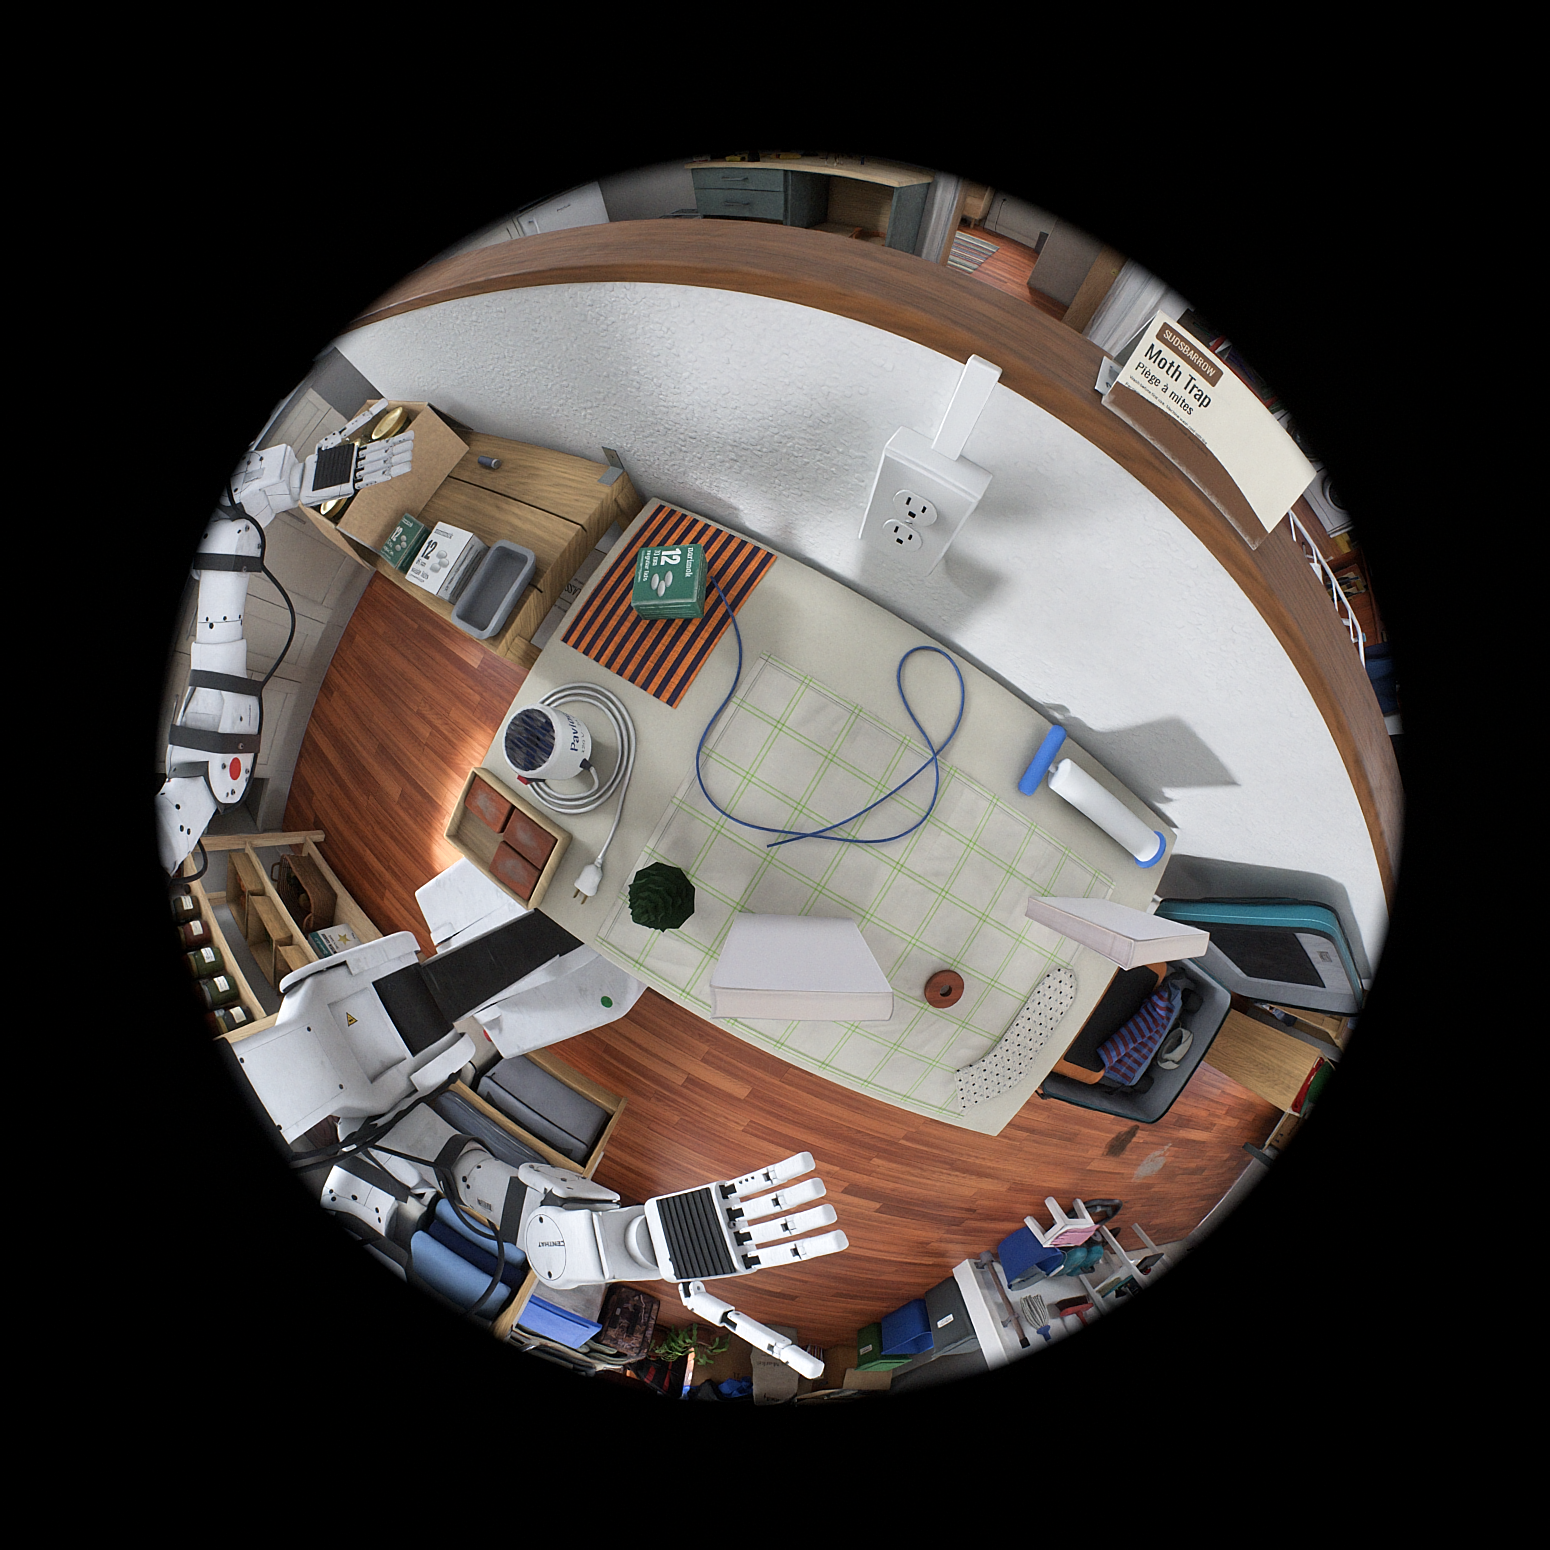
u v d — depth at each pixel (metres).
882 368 0.185
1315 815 0.206
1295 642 0.133
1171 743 0.336
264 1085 0.129
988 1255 1.098
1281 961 0.375
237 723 0.244
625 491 0.464
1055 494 0.205
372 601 1.264
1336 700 0.125
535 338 0.234
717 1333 1.109
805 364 0.207
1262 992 0.469
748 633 0.471
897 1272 1.137
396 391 0.363
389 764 1.236
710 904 0.460
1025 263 1.358
